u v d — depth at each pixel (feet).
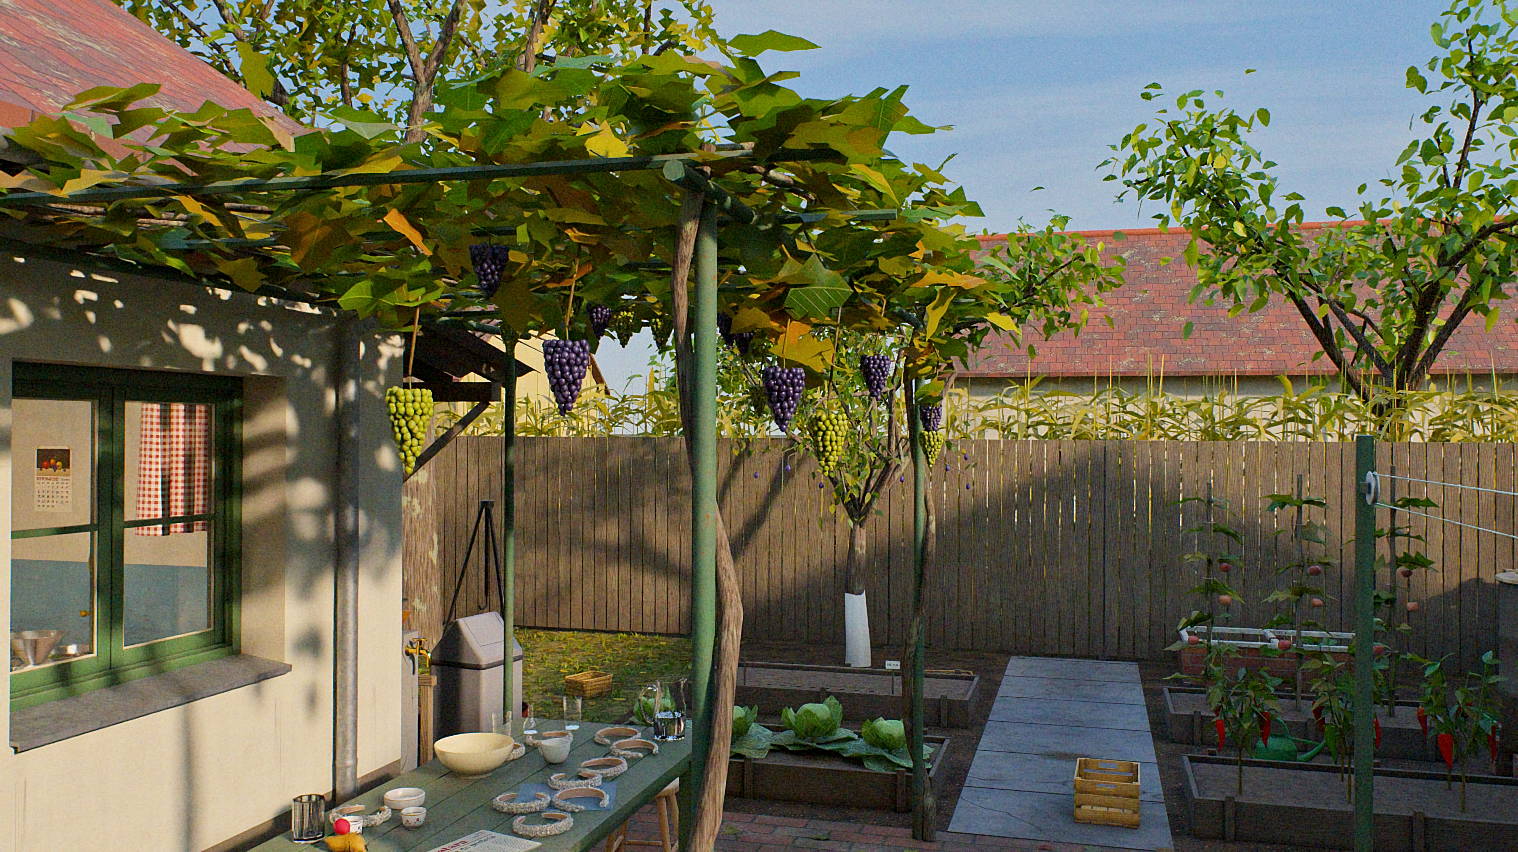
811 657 32.450
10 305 11.130
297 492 15.162
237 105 17.064
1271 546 31.109
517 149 8.614
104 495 13.132
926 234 10.809
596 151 8.465
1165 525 34.233
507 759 13.142
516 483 36.809
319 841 10.537
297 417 15.156
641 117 7.985
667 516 35.546
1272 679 18.662
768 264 11.391
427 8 41.064
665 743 13.911
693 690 7.999
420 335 18.196
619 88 7.686
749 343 17.418
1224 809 18.012
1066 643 32.461
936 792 19.684
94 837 12.094
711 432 7.983
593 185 8.075
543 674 29.990
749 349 18.880
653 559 35.615
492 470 37.031
